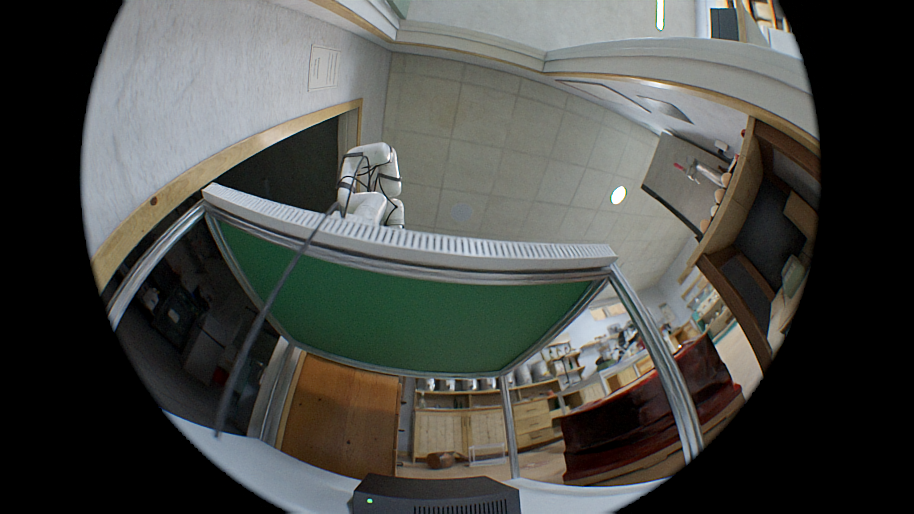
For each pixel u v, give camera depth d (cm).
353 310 47.6
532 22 157.8
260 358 57.5
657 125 137.6
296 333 62.6
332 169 216.4
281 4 38.3
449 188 251.8
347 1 50.2
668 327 249.0
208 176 30.3
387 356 64.6
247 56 35.8
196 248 151.9
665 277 401.5
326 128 196.7
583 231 291.1
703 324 107.4
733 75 13.9
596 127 221.4
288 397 44.2
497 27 161.3
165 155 15.9
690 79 29.1
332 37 79.3
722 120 29.9
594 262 37.8
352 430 44.9
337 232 33.0
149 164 11.2
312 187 225.4
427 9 153.2
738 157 19.5
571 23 155.1
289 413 38.4
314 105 82.8
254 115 46.5
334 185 224.8
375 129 194.5
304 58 64.6
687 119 58.7
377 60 153.3
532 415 145.0
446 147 230.7
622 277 36.9
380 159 72.9
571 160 239.7
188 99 20.1
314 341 64.2
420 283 41.4
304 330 59.2
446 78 199.7
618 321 333.6
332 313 49.4
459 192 254.5
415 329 51.4
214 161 32.1
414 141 226.9
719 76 18.7
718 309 92.8
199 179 27.1
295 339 67.4
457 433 125.6
